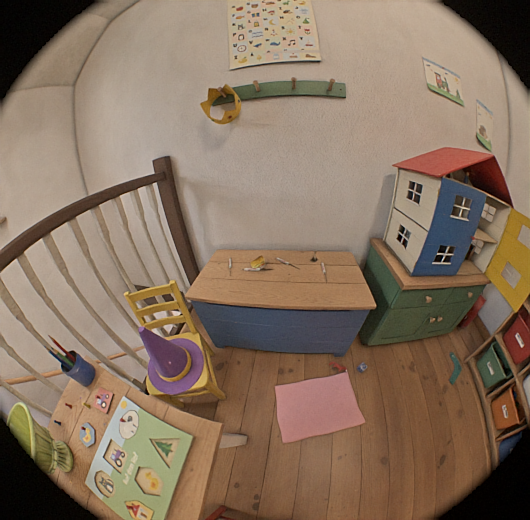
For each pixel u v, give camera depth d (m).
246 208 0.886
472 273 0.493
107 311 1.178
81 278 0.923
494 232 0.388
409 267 0.579
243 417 0.605
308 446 0.465
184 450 0.173
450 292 0.530
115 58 0.320
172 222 0.931
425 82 0.330
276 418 0.599
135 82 0.476
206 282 0.761
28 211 0.393
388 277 0.675
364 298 0.615
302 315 0.664
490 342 0.405
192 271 1.129
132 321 0.605
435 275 0.532
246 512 0.184
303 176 0.757
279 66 0.466
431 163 0.411
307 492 0.267
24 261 0.159
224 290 0.711
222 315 0.737
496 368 0.270
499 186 0.272
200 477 0.133
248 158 0.740
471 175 0.435
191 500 0.083
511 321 0.295
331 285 0.697
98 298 1.091
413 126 0.499
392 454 0.322
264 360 0.876
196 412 0.608
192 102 0.587
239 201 0.869
